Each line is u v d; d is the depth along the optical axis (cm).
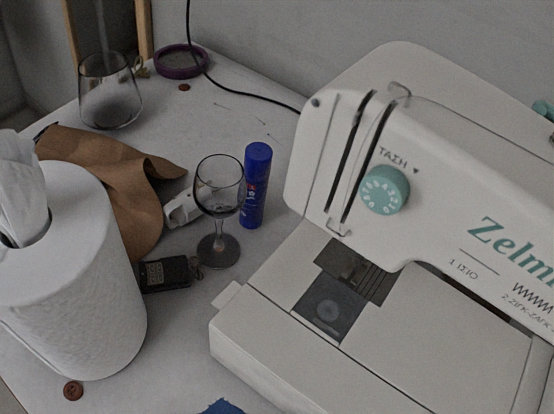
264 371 29.3
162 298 40.7
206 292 41.8
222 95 64.4
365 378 28.8
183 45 70.0
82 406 32.2
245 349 29.4
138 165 40.8
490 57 43.6
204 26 71.3
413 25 47.7
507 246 17.7
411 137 18.0
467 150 17.3
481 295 20.7
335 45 57.1
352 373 29.0
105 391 33.5
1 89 153.4
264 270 34.2
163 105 61.2
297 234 37.0
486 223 17.8
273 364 28.9
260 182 41.4
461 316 33.1
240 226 47.9
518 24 38.9
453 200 18.4
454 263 20.6
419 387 28.6
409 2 46.1
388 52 22.8
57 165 27.4
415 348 30.8
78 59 107.7
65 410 31.6
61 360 28.3
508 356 30.7
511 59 42.0
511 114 20.2
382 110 18.2
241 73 69.4
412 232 21.4
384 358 30.0
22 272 21.6
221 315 31.0
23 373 33.0
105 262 24.7
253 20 63.6
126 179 41.1
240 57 70.6
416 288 34.6
